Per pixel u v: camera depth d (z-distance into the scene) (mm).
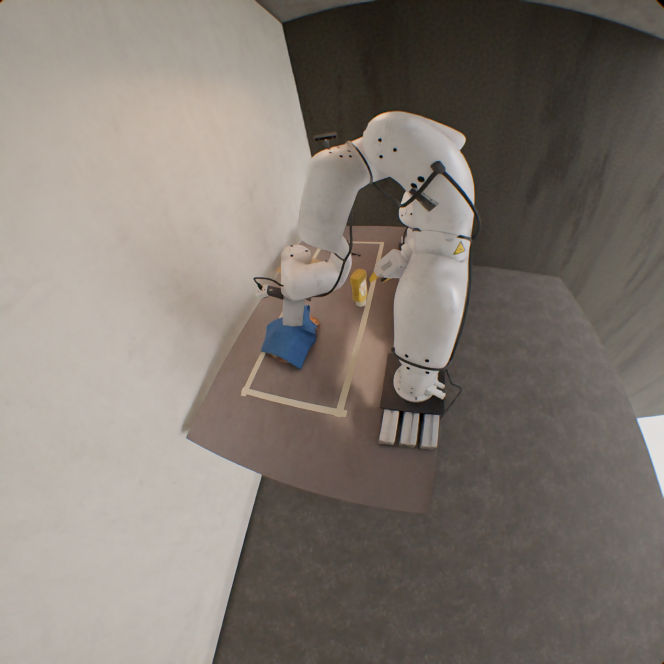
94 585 214
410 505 435
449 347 292
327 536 961
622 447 721
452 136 500
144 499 468
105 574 255
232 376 776
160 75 333
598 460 760
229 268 935
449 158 164
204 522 707
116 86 242
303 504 1104
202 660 378
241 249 1003
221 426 652
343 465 534
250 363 801
